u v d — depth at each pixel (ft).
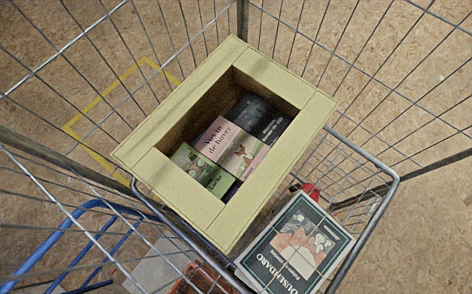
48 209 5.961
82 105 6.858
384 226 5.865
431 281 5.496
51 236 2.620
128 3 8.047
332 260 2.401
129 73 7.192
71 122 6.690
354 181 6.207
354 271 5.554
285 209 2.556
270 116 3.173
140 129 2.376
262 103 3.232
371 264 5.602
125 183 6.166
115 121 6.707
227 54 2.658
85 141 6.520
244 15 2.777
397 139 6.571
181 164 2.864
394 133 6.625
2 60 7.323
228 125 3.023
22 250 5.668
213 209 2.140
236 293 4.821
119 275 5.004
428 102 6.928
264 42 7.568
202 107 3.138
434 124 6.714
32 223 5.857
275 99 3.104
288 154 2.301
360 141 6.549
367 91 7.034
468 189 6.153
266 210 5.426
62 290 5.365
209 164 2.865
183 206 2.147
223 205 2.151
